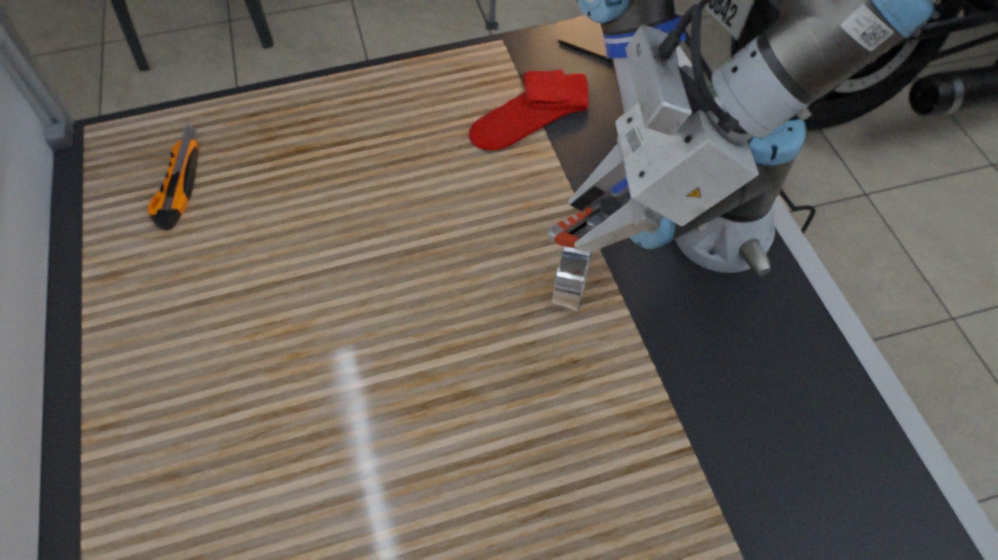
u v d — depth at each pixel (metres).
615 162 0.653
